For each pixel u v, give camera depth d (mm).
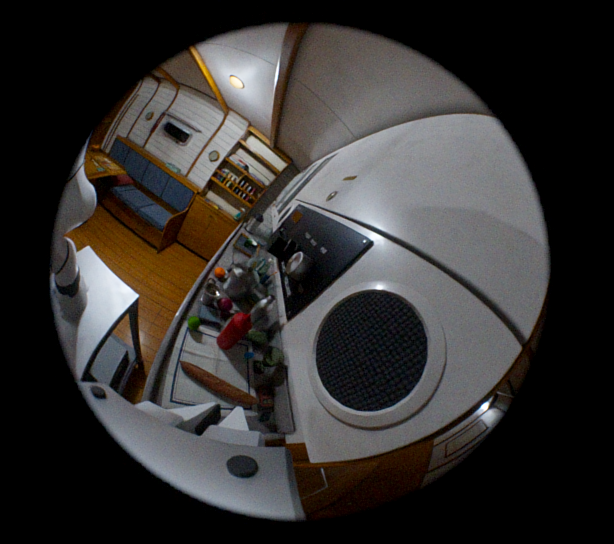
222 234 1881
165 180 1251
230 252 1102
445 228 88
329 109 454
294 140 1046
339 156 535
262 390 461
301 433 309
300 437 300
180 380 294
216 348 483
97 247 624
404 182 153
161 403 195
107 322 201
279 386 485
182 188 1390
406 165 164
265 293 1055
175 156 1302
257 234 1977
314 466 169
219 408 53
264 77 368
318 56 157
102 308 203
